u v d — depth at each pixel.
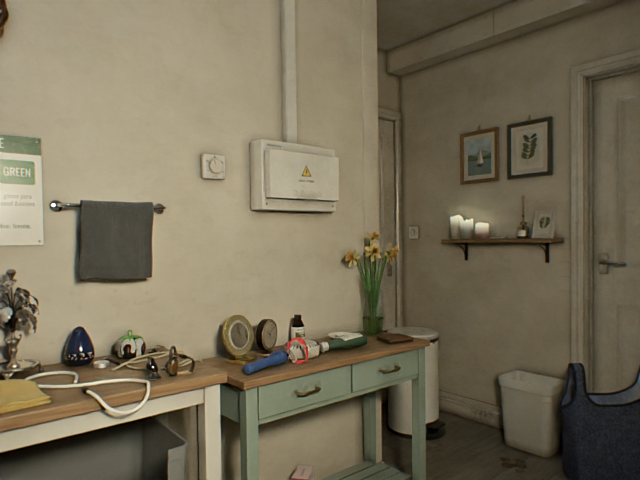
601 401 2.441
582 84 2.594
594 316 2.661
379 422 2.287
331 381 1.647
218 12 1.742
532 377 2.821
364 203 2.212
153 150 1.598
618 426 2.275
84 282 1.470
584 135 2.600
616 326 2.584
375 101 2.250
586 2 2.449
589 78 2.614
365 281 2.076
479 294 3.102
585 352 2.630
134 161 1.560
